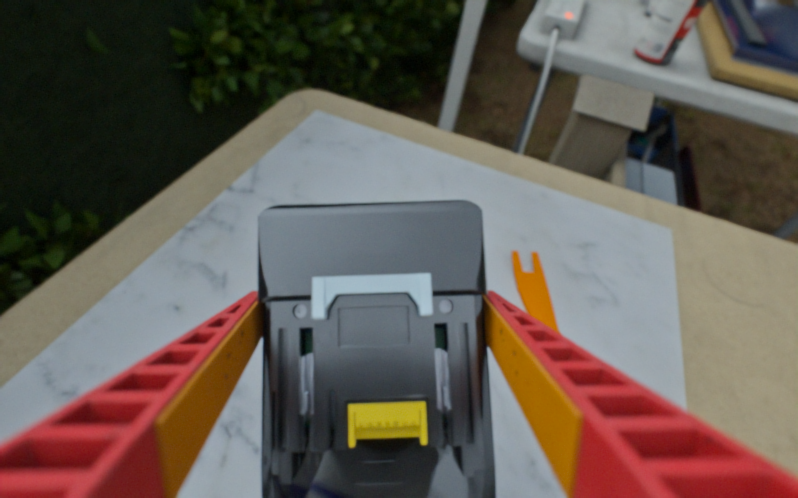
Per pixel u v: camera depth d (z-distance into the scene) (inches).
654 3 37.11
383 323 5.11
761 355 14.18
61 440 2.74
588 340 13.77
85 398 3.16
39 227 18.80
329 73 44.43
